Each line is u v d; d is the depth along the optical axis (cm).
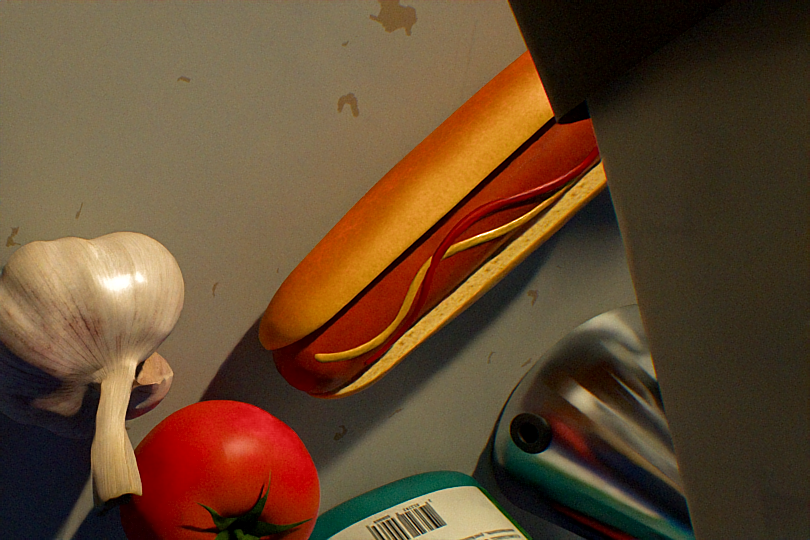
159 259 22.9
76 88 23.1
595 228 30.2
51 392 22.9
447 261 25.1
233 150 25.1
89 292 22.0
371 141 26.2
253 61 24.0
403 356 26.4
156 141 24.4
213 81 24.0
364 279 24.7
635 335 31.2
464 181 24.1
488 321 30.8
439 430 32.8
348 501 32.7
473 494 32.0
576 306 31.7
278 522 26.2
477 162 24.0
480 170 24.0
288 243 27.1
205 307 27.4
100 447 21.6
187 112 24.2
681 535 28.4
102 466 21.4
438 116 26.4
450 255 25.0
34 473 28.7
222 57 23.7
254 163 25.5
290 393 30.0
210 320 27.7
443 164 24.2
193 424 26.2
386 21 24.5
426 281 25.2
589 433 30.6
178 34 23.1
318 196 26.6
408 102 25.9
